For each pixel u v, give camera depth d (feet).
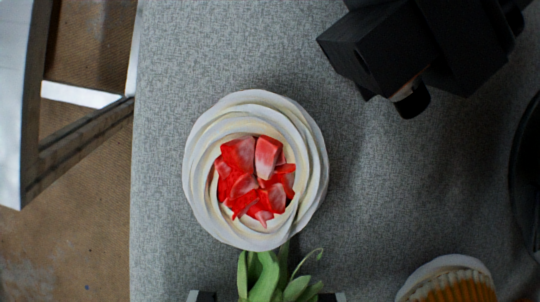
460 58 0.411
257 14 0.693
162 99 0.714
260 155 0.580
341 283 0.803
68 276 3.885
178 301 0.796
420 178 0.766
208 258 0.779
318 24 0.701
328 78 0.721
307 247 0.783
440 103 0.739
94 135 2.262
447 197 0.778
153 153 0.733
